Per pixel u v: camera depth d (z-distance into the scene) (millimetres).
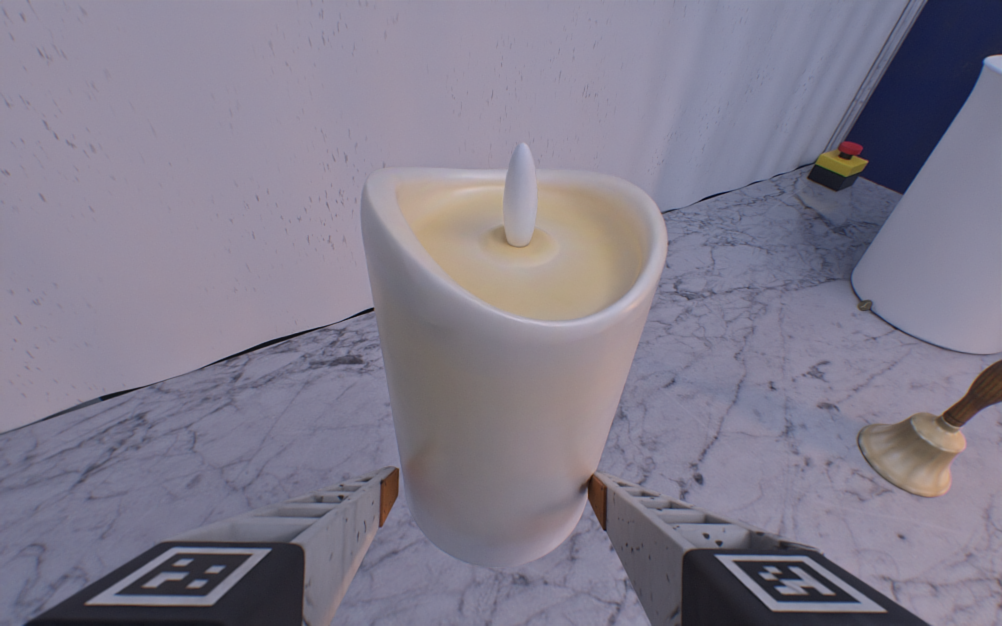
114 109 322
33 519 359
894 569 386
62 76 298
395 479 147
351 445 429
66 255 354
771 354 567
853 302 661
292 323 516
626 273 108
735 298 645
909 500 435
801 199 898
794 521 410
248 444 421
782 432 481
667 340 570
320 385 476
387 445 432
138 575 66
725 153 815
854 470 454
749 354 564
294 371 487
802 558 77
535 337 88
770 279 687
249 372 481
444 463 123
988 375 381
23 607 317
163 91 332
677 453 452
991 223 505
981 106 503
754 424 485
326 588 89
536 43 472
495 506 132
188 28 316
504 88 486
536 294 101
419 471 137
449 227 121
